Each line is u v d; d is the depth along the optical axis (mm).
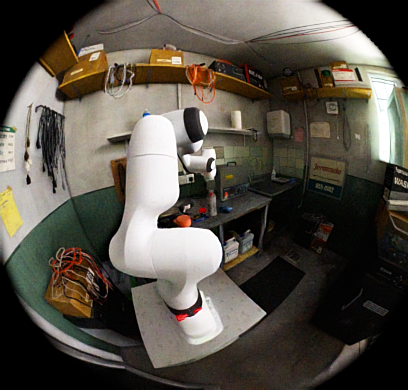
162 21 278
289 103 1348
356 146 732
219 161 1455
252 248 1434
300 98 1111
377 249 199
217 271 529
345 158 914
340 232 1081
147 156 191
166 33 455
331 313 317
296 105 1268
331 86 585
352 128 702
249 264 1377
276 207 1321
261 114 1604
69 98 403
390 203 189
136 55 593
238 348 453
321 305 560
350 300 231
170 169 218
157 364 101
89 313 215
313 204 1462
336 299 370
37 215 230
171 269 185
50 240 308
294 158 1599
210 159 674
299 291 851
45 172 338
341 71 360
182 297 228
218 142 1384
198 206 1139
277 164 1903
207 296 402
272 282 1062
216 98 1206
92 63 280
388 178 232
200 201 1248
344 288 368
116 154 891
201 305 285
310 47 398
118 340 279
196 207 1121
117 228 1041
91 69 308
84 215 817
